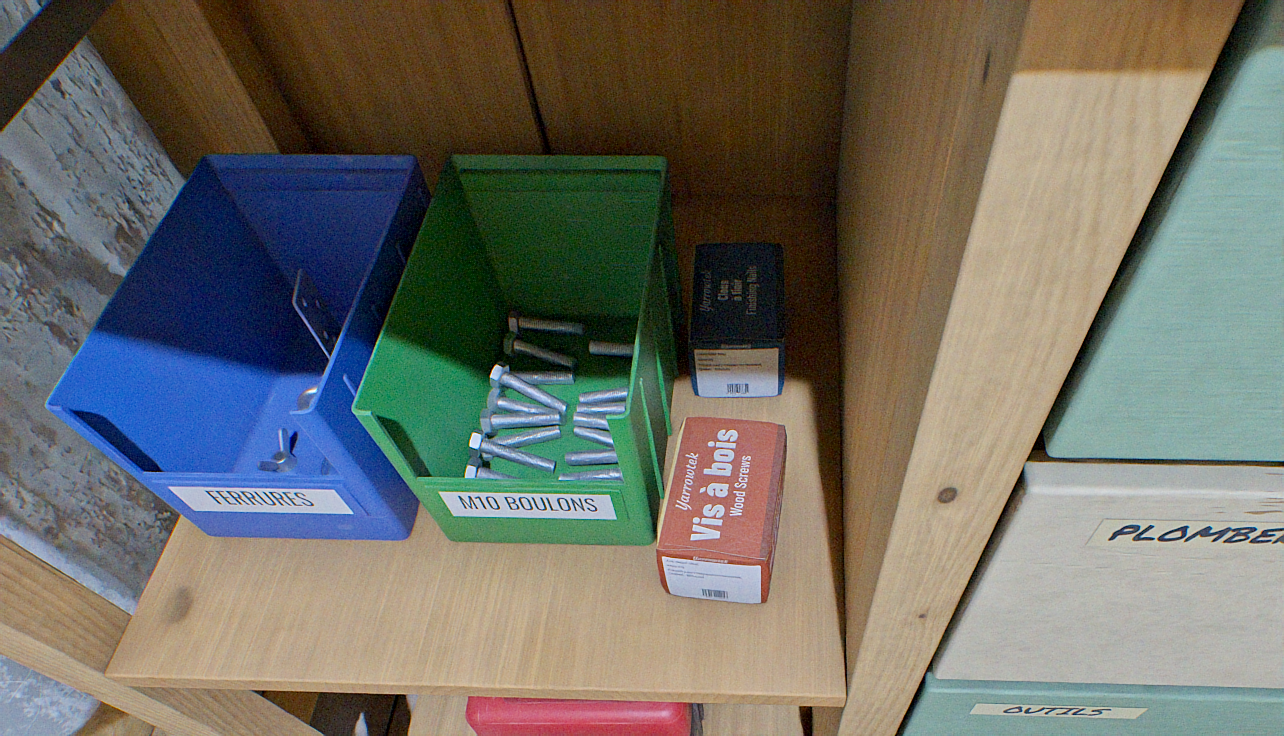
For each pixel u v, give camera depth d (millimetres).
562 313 590
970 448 243
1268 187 159
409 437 439
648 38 578
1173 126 154
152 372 454
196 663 458
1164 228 170
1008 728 463
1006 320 198
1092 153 159
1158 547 281
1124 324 192
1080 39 141
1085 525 271
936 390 221
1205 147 154
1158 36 140
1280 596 310
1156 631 341
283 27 581
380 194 511
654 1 557
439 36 582
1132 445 232
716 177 673
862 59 451
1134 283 183
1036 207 170
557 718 655
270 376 556
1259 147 152
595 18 568
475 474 484
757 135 639
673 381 551
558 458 523
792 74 597
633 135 643
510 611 471
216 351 504
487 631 465
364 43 588
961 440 240
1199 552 283
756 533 433
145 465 450
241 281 525
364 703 986
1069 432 228
